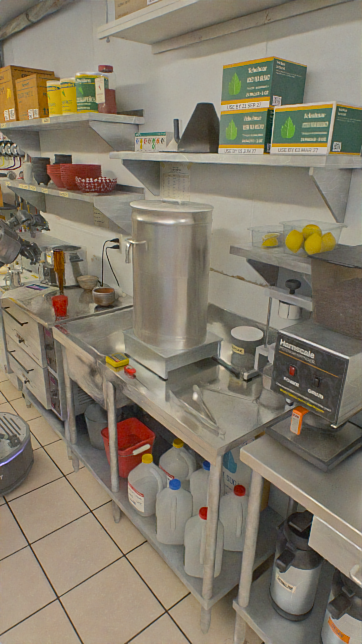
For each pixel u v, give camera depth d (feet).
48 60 8.653
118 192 7.286
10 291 8.024
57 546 6.125
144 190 6.997
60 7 7.541
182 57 5.675
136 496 5.793
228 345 5.984
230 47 5.024
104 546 6.146
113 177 7.689
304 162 3.729
